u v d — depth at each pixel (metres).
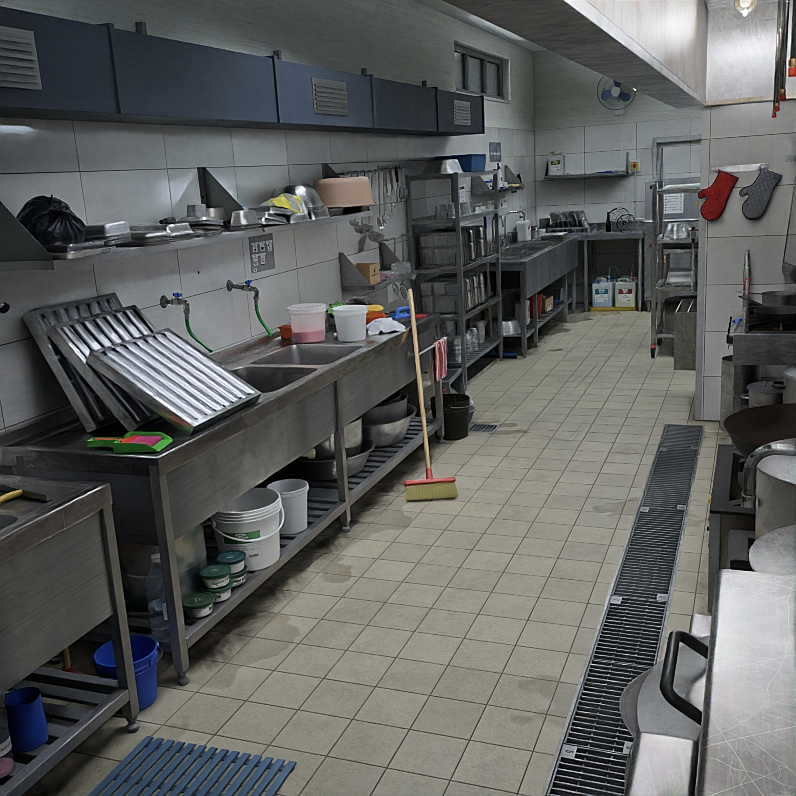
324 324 5.045
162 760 2.840
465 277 7.442
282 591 3.960
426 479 4.938
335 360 4.942
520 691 3.108
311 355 4.988
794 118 5.473
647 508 4.646
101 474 3.169
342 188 5.315
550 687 3.121
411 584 3.952
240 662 3.404
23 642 2.548
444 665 3.296
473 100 7.600
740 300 5.825
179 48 3.747
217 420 3.462
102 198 3.815
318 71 4.924
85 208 3.721
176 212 4.301
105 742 2.972
